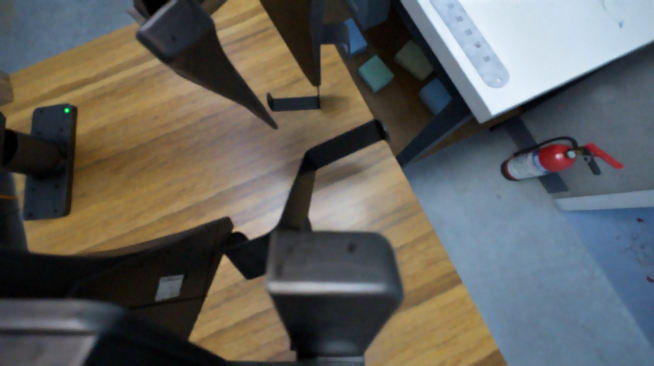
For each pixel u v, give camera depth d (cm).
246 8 42.9
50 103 40.9
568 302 106.1
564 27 33.5
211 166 37.7
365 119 38.2
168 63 7.1
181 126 39.2
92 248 36.1
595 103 83.3
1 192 125.6
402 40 108.7
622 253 108.9
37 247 36.4
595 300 105.8
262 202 36.4
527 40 33.4
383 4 48.2
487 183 117.0
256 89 39.9
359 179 36.5
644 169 78.8
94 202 37.4
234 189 36.9
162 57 6.9
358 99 38.9
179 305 10.2
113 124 39.7
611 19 33.5
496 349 31.6
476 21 34.2
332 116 38.5
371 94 104.4
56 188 37.0
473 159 119.4
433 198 116.6
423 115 101.7
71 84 41.4
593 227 111.4
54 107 39.5
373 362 31.9
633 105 74.6
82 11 145.1
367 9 47.6
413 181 118.5
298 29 14.5
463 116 42.4
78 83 41.4
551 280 108.0
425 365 31.6
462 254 111.4
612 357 101.6
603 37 33.0
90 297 6.4
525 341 103.9
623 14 33.6
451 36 33.9
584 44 32.9
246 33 42.0
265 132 38.4
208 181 37.3
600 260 108.7
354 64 107.4
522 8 34.3
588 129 88.6
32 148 33.6
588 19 33.6
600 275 107.6
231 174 37.4
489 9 34.5
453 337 32.0
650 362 100.8
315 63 16.1
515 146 119.9
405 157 73.9
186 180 37.5
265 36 41.7
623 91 75.3
